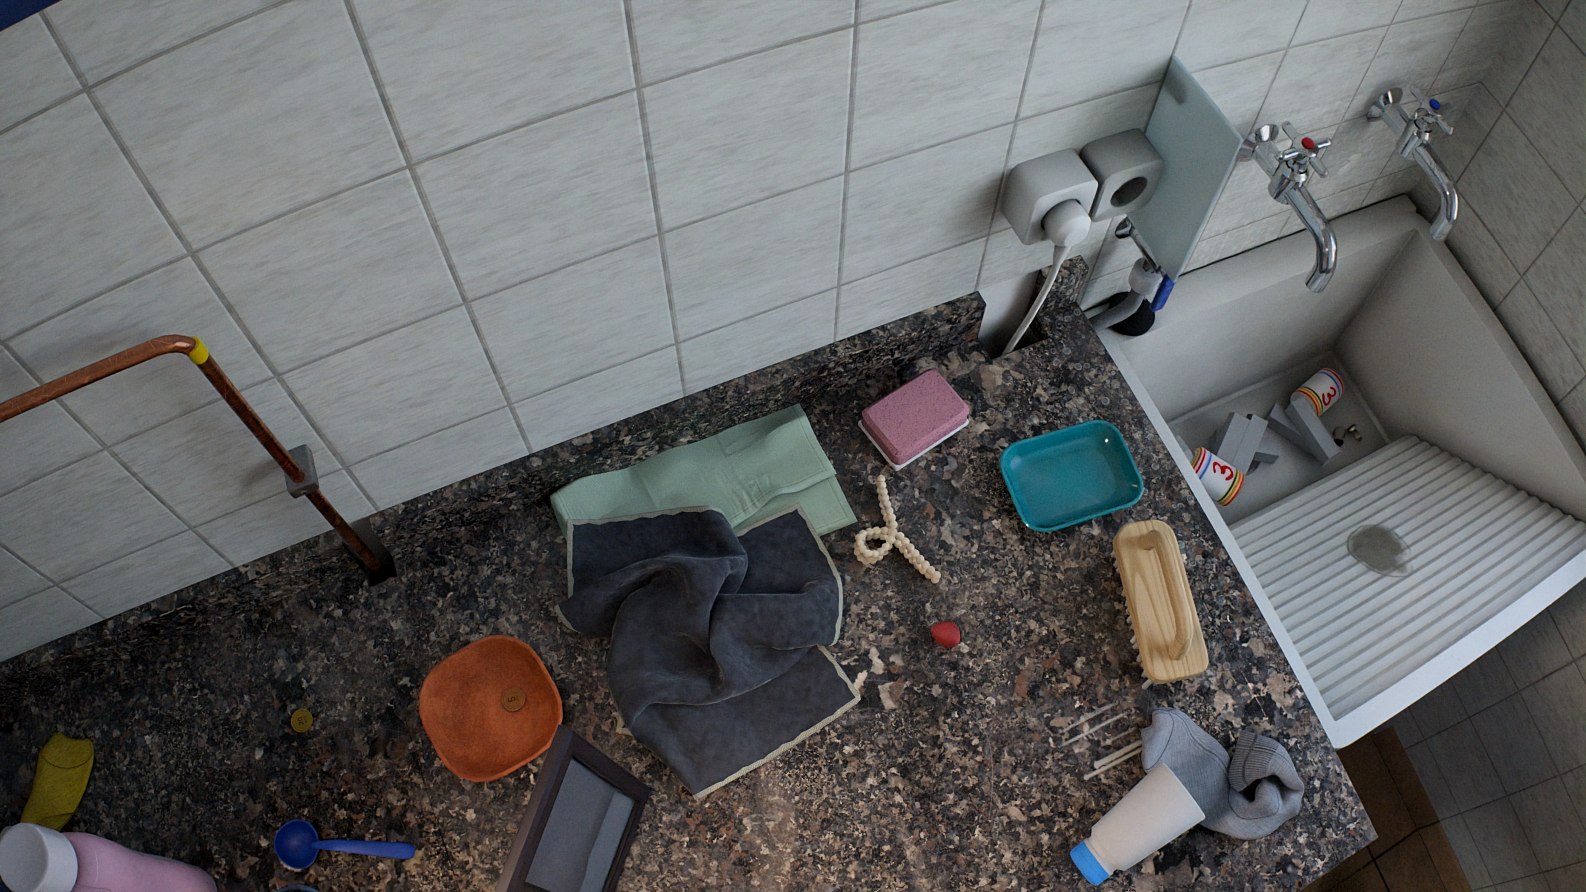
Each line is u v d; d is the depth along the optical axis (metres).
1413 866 1.702
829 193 0.848
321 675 0.953
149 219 0.578
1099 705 0.952
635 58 0.650
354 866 0.875
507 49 0.602
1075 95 0.862
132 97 0.503
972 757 0.931
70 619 0.880
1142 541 0.970
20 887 0.620
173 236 0.598
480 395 0.882
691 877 0.883
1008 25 0.758
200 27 0.491
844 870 0.887
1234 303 1.235
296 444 0.827
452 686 0.947
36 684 0.911
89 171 0.526
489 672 0.956
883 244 0.940
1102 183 0.922
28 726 0.912
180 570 0.899
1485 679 1.469
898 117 0.801
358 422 0.840
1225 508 1.433
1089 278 1.153
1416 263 1.309
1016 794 0.916
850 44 0.715
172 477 0.788
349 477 0.898
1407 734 1.710
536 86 0.636
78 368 0.644
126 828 0.875
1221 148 0.850
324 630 0.973
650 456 1.051
